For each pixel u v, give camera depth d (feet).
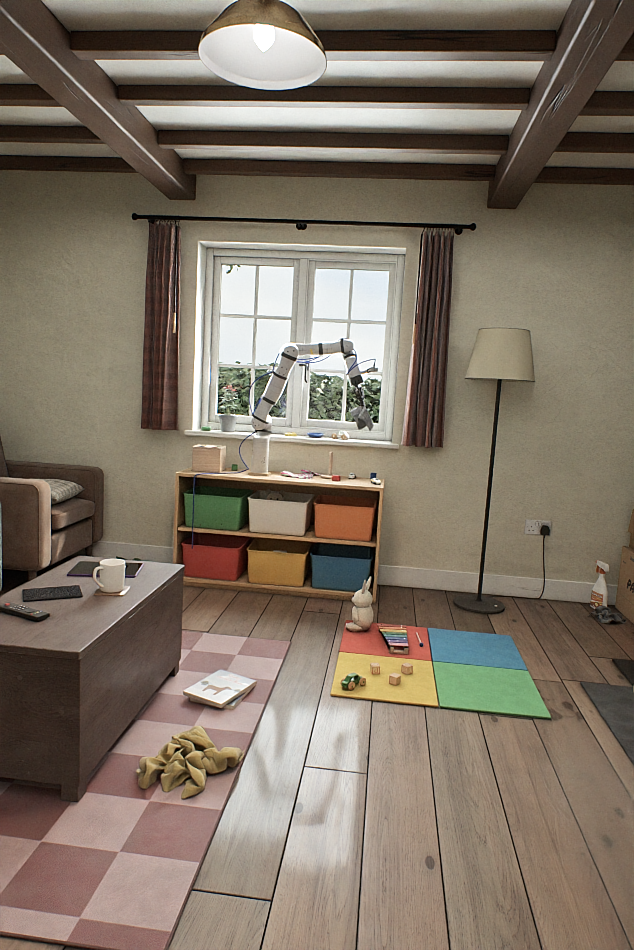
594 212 11.419
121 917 4.474
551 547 12.255
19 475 12.665
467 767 6.573
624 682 8.826
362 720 7.391
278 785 6.095
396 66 7.727
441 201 11.685
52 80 7.525
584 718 7.749
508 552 12.360
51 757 5.600
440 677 8.566
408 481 12.402
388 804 5.907
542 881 5.066
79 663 5.455
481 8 6.484
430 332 11.730
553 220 11.513
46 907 4.522
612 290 11.551
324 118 9.323
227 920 4.529
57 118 9.881
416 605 11.554
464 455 12.219
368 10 6.628
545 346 11.802
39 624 5.953
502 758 6.775
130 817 5.501
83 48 7.336
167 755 6.228
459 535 12.424
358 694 7.950
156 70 8.171
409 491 12.425
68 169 11.646
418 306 11.510
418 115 9.043
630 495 11.969
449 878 5.040
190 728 6.971
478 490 12.273
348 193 11.849
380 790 6.109
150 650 7.152
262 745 6.759
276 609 10.932
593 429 11.893
